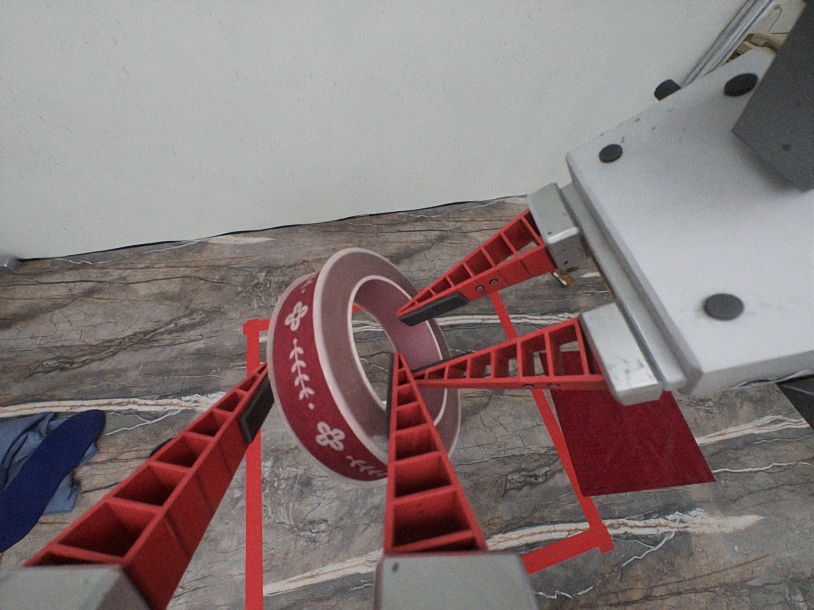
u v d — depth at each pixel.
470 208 0.877
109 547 0.068
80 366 0.584
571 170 0.105
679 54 0.655
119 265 0.698
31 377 0.568
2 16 0.382
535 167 0.838
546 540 0.506
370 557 0.478
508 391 0.624
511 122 0.697
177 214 0.680
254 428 0.098
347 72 0.531
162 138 0.545
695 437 0.607
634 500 0.544
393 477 0.070
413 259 0.771
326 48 0.492
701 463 0.583
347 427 0.099
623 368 0.081
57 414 0.541
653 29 0.602
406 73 0.557
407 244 0.794
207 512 0.077
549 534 0.510
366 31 0.489
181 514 0.069
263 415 0.104
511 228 0.124
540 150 0.791
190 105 0.515
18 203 0.577
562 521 0.520
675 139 0.085
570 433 0.591
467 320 0.697
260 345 0.631
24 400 0.548
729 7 0.597
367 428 0.102
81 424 0.528
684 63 0.677
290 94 0.535
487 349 0.109
